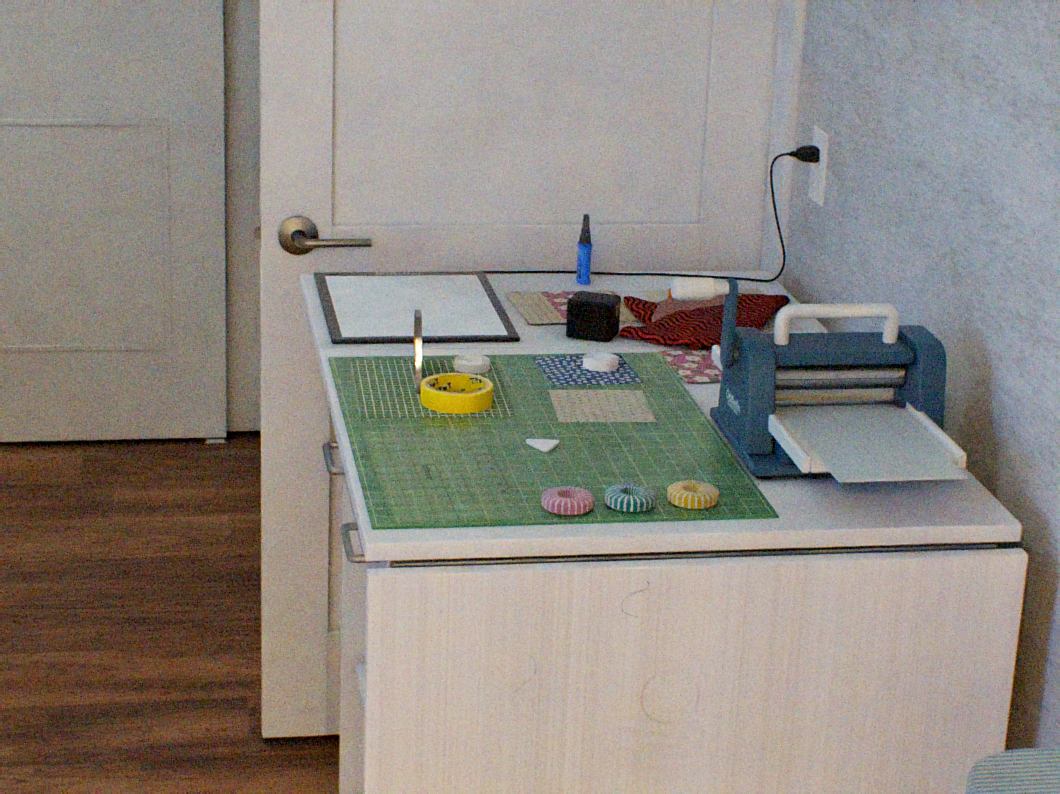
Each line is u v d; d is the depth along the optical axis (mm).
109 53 4912
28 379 5128
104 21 4887
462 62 3482
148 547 4624
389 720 2395
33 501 4848
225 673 4066
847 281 3255
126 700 3945
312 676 3780
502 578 2362
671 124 3575
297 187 3491
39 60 4891
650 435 2713
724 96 3563
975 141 2735
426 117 3501
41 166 4969
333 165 3501
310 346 3583
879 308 2643
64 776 3670
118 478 5003
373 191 3527
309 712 3801
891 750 2518
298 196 3496
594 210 3601
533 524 2420
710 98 3560
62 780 3657
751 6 3521
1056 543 2509
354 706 3113
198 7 4912
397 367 2933
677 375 2957
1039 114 2535
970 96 2749
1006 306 2645
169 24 4913
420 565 2366
